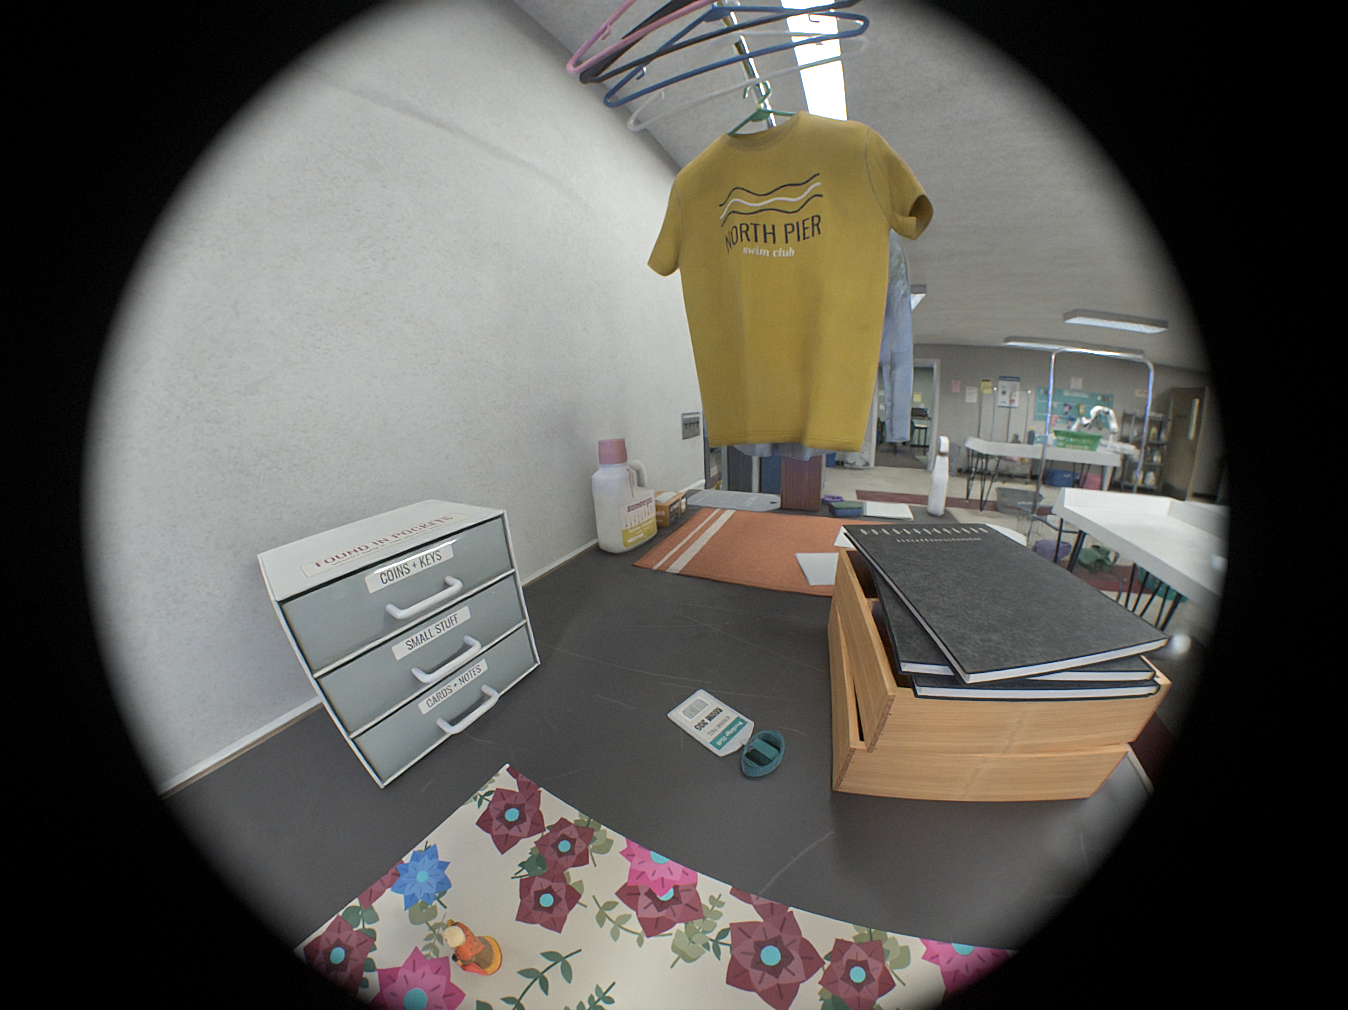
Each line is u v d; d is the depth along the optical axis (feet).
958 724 0.686
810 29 1.553
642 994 0.416
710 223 1.954
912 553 1.163
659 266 2.250
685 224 2.062
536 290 2.360
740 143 1.636
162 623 0.692
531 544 2.616
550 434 2.692
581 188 2.556
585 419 3.047
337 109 0.882
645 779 1.029
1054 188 2.717
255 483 1.050
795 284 1.858
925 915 0.466
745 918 0.575
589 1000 0.399
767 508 3.878
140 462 0.625
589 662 1.650
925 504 12.874
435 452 1.865
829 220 1.545
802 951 0.472
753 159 1.641
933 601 0.855
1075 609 0.656
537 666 1.623
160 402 0.667
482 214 1.825
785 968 0.441
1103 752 0.505
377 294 1.406
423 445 1.793
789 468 3.693
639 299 3.605
